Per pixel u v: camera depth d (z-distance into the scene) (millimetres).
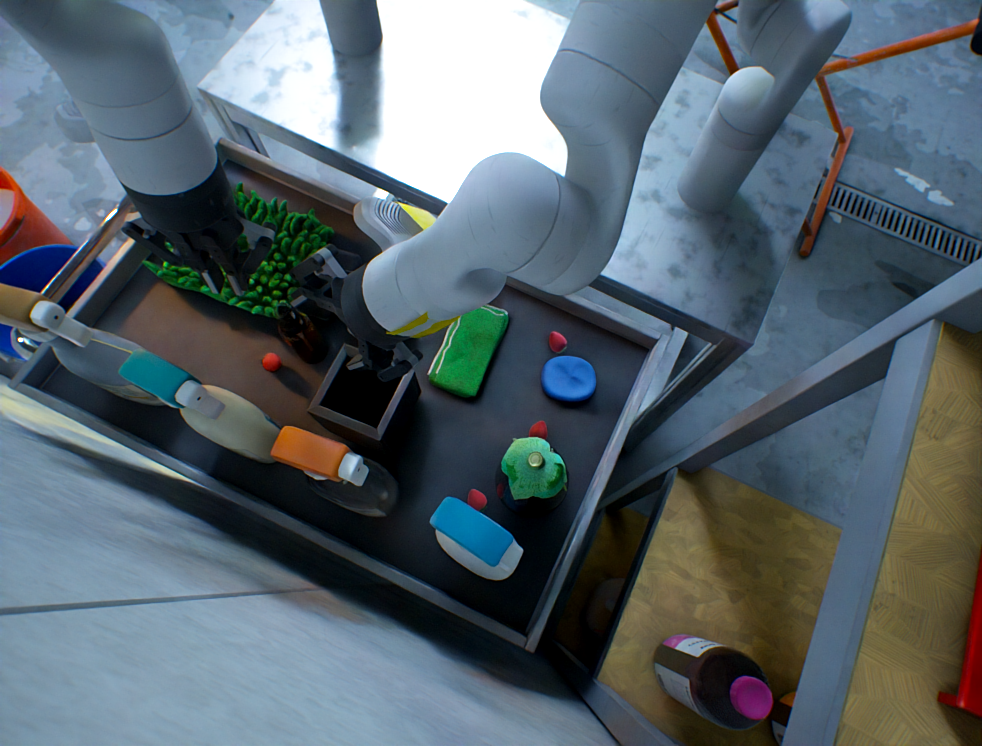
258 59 967
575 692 873
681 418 1650
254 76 955
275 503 710
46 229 1551
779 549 883
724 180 846
